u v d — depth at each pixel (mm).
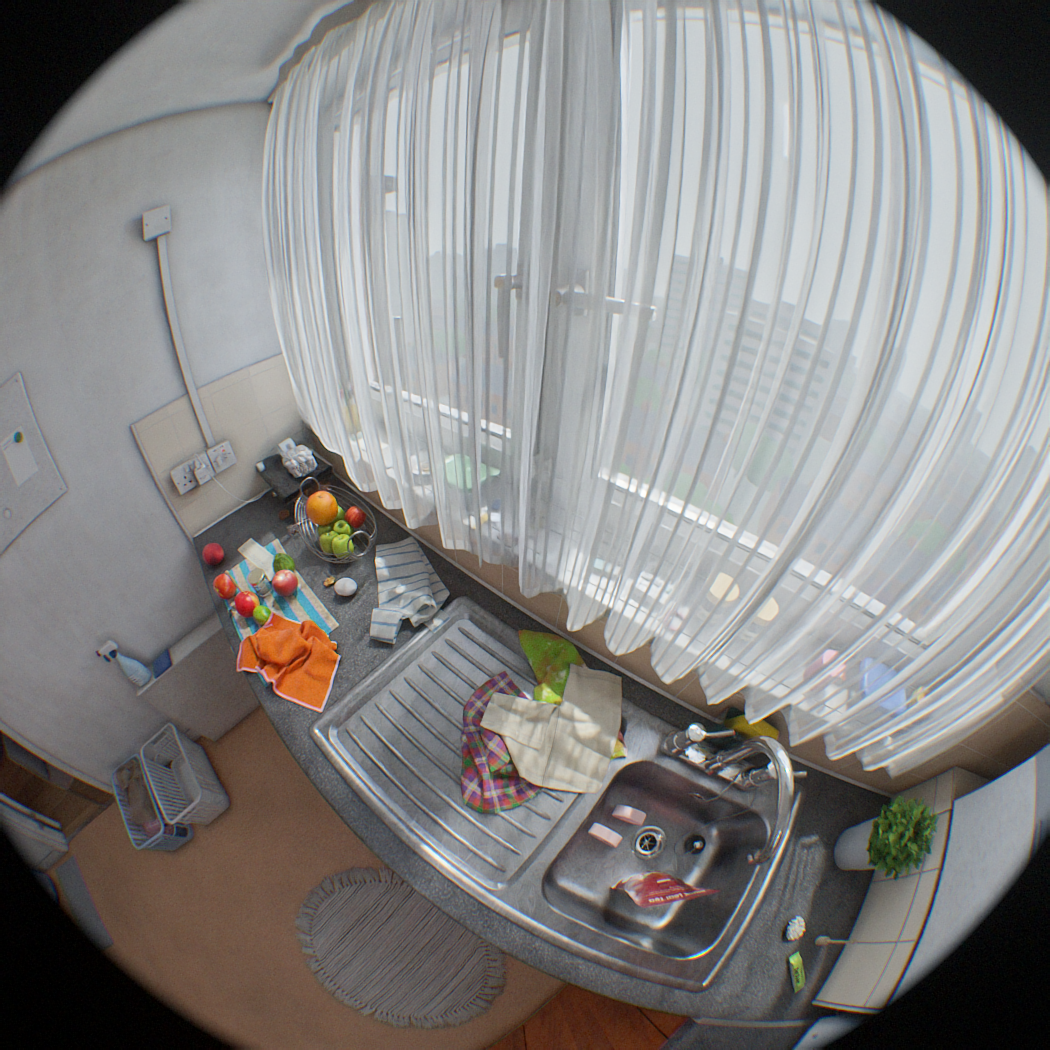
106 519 549
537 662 671
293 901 546
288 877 630
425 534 912
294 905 532
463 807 454
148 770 615
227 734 1051
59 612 381
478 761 506
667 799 546
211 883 433
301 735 500
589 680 640
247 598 657
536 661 672
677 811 534
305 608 728
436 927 611
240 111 292
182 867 411
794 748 465
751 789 425
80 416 391
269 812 838
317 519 826
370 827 393
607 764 515
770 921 203
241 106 280
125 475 585
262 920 406
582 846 497
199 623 953
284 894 557
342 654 657
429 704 604
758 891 266
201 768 792
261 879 571
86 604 493
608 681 640
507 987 405
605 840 467
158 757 744
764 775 395
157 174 242
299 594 757
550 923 282
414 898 702
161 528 746
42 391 241
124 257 317
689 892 289
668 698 619
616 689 631
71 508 420
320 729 518
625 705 607
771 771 389
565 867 459
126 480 592
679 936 268
